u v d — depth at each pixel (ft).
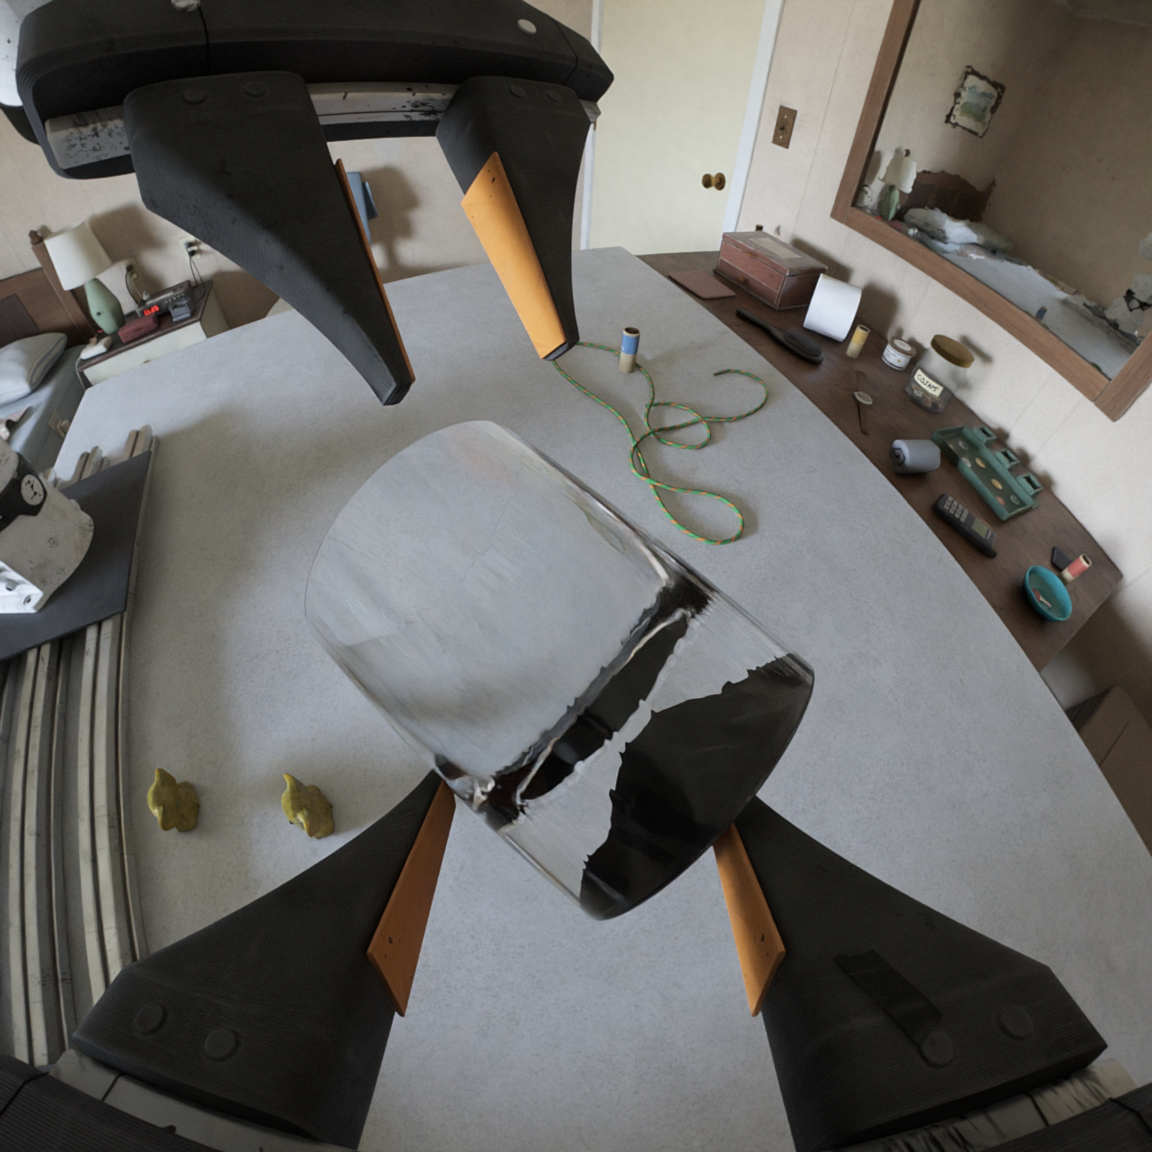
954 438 2.670
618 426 2.261
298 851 1.246
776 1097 0.875
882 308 3.341
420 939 0.257
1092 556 2.182
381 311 0.283
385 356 0.288
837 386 2.889
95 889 0.996
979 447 2.608
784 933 0.195
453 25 0.268
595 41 4.764
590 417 2.292
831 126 2.897
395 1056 0.947
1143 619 2.038
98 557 1.625
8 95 0.316
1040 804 1.274
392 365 0.291
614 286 3.119
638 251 6.286
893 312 3.259
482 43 0.284
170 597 1.707
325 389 2.430
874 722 1.492
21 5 0.227
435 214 6.376
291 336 2.778
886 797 1.346
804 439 2.276
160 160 0.199
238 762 1.379
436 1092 0.898
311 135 0.240
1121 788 1.737
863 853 1.253
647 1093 0.907
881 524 1.987
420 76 0.297
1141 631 2.060
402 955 0.226
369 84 0.280
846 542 1.922
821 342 3.212
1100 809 1.228
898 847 1.253
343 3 0.222
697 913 1.188
